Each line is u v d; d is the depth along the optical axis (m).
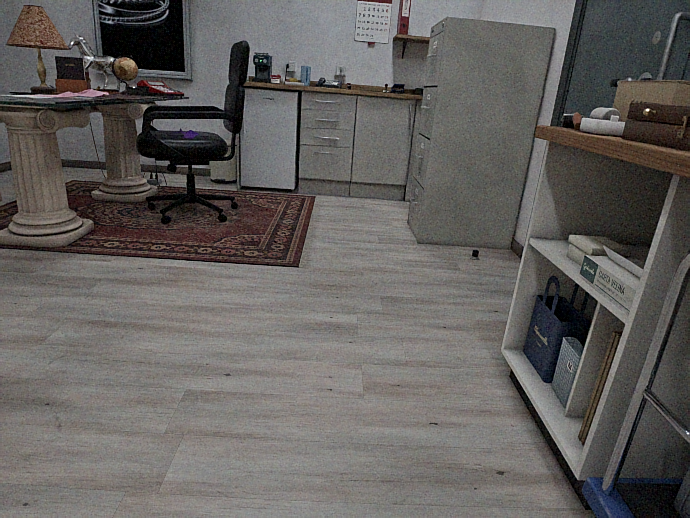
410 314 1.965
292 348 1.639
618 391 0.934
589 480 0.941
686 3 1.513
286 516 0.993
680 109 0.795
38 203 2.341
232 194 3.738
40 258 2.216
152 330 1.676
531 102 2.609
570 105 2.288
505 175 2.760
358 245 2.779
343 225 3.159
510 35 2.479
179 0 3.835
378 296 2.112
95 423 1.207
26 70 4.007
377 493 1.071
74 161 4.298
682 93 1.010
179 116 2.631
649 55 1.698
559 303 1.454
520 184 2.782
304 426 1.267
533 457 1.217
